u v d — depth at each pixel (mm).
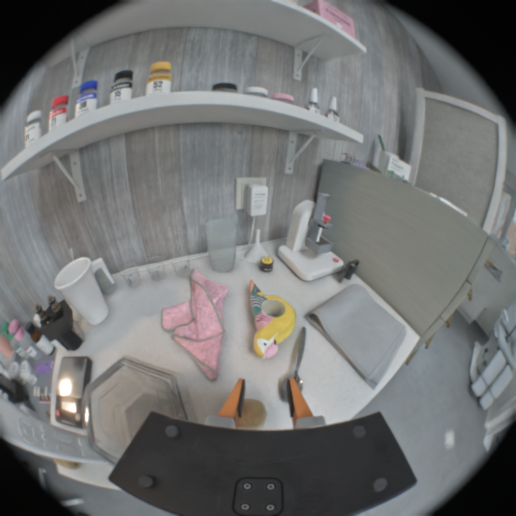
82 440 62
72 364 150
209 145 307
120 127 164
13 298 178
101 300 242
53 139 71
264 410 146
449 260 180
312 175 452
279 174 415
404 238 271
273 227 512
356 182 345
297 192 470
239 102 167
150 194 317
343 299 303
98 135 155
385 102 329
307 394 191
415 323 265
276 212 484
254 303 277
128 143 227
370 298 326
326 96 295
